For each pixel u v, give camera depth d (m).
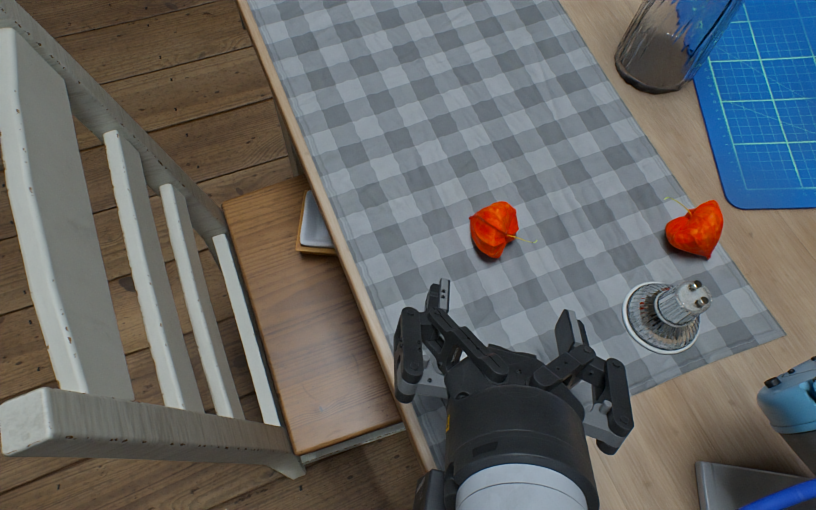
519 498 0.261
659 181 0.564
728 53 0.624
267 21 0.621
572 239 0.537
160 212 1.355
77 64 0.551
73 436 0.333
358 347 0.790
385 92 0.592
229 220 0.855
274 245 0.843
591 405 0.480
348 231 0.531
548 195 0.554
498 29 0.629
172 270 1.303
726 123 0.590
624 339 0.503
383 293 0.510
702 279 0.527
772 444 0.476
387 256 0.523
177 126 1.448
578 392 0.484
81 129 1.430
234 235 0.846
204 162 1.410
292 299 0.812
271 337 0.791
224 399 0.620
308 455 1.014
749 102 0.601
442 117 0.584
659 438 0.474
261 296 0.812
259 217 0.859
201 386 1.208
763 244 0.544
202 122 1.454
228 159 1.416
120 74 1.498
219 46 1.545
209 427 0.518
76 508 1.118
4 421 0.319
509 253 0.529
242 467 1.152
